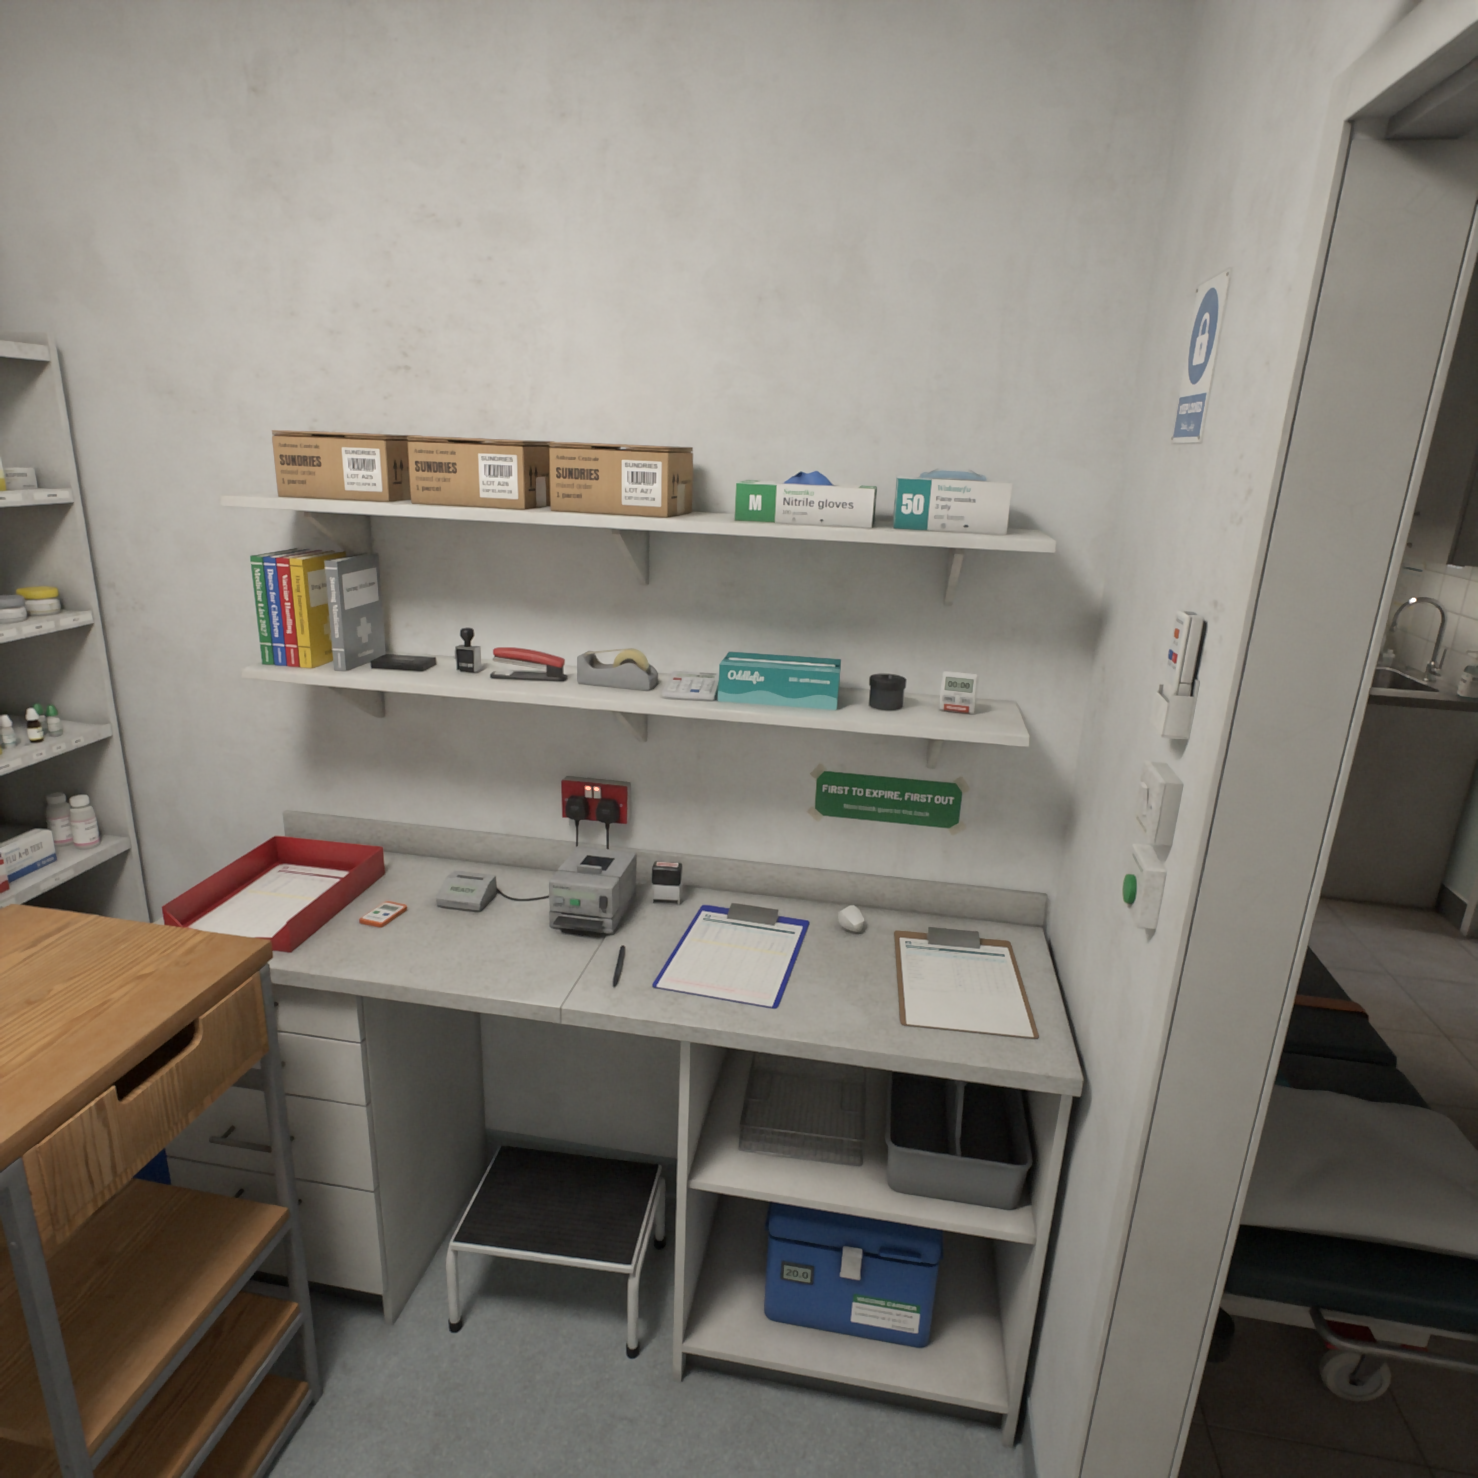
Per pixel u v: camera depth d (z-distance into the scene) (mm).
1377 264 904
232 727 2191
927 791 1945
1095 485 1725
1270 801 1065
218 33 1762
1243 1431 1849
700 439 1823
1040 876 1957
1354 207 894
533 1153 2165
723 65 1635
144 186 1867
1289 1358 2003
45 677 2171
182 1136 1912
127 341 1965
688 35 1631
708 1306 1952
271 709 2159
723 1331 1899
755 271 1720
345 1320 2001
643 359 1798
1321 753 1041
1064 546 1764
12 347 1859
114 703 2228
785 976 1743
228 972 1468
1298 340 933
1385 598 985
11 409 1992
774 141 1655
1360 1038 2084
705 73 1643
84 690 2162
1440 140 868
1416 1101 1884
